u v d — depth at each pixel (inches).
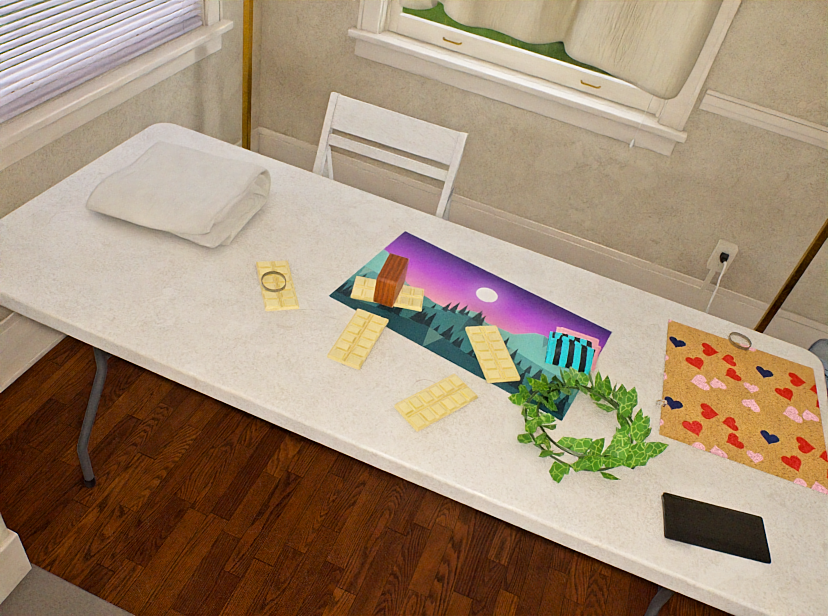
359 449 48.52
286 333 55.04
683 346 62.11
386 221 68.83
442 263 65.19
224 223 61.29
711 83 90.68
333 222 67.18
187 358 51.34
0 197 70.90
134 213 60.32
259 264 60.17
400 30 103.16
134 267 57.62
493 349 57.28
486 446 50.11
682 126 94.46
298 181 71.43
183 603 66.46
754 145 93.34
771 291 104.77
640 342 61.76
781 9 83.03
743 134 93.01
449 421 51.25
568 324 61.75
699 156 96.77
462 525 78.33
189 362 51.09
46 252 57.09
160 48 86.44
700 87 90.74
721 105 91.10
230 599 67.58
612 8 73.73
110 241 59.51
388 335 56.89
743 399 58.27
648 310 65.44
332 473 80.47
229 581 68.89
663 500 48.67
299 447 82.35
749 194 97.42
